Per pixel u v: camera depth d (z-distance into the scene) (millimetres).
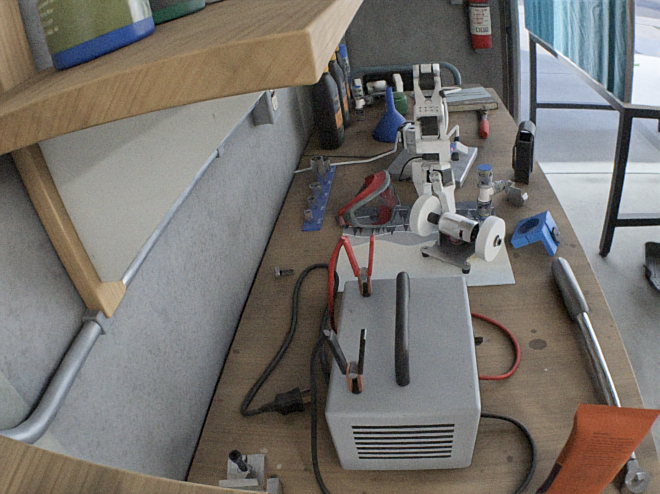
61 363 333
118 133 280
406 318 451
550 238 743
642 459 422
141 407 457
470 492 455
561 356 578
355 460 480
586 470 342
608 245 1966
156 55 147
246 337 711
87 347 354
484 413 518
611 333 587
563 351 584
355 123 1347
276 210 990
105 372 403
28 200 312
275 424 575
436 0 2066
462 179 968
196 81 141
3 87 249
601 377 513
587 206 2363
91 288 361
